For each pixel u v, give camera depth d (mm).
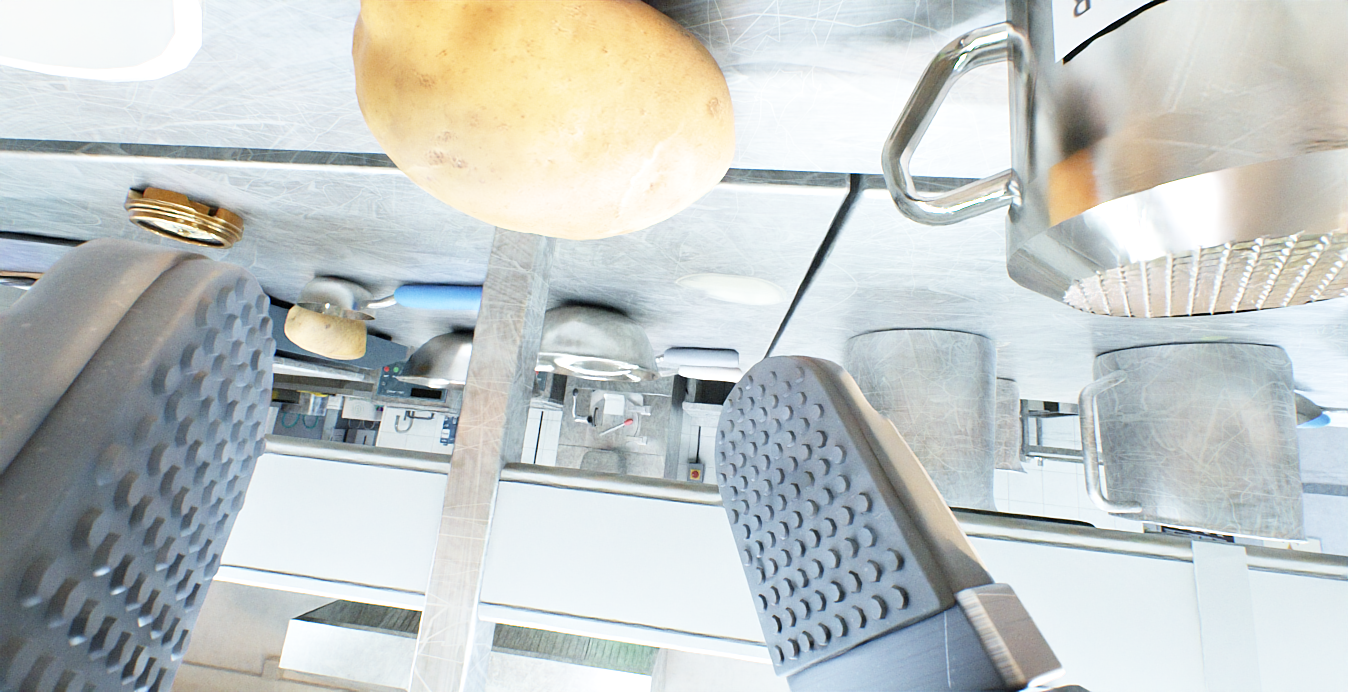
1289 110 70
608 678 2053
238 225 371
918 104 144
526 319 271
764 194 259
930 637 62
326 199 324
